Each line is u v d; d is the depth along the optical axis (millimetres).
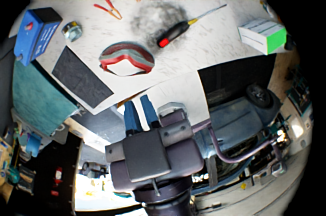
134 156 69
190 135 88
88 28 166
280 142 1672
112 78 313
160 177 77
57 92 310
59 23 112
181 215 56
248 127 951
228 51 221
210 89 1398
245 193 1688
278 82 937
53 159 1482
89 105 396
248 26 101
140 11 153
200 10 135
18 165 571
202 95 572
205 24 167
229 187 3755
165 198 61
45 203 739
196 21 155
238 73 1090
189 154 80
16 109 302
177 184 68
